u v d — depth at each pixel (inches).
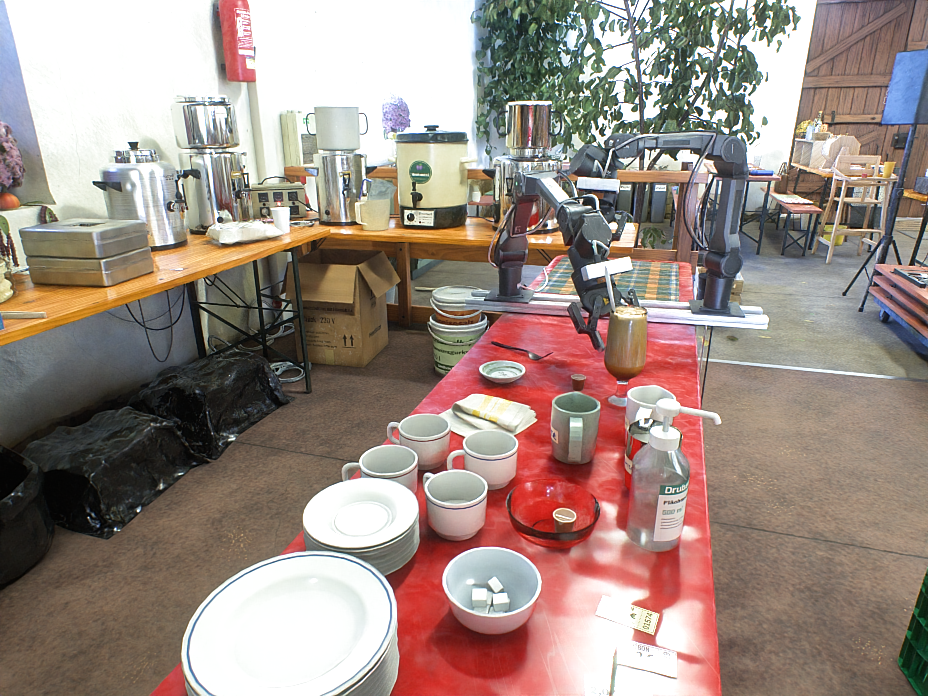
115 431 85.51
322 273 125.35
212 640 21.22
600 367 52.18
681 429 41.55
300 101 161.25
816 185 318.26
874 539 76.03
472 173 138.42
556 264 90.29
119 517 80.69
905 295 141.57
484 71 295.26
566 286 77.99
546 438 40.52
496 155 343.46
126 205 95.03
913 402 112.69
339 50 178.11
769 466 92.31
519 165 112.44
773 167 303.82
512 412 42.79
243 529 79.12
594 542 30.47
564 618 25.81
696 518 32.21
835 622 63.54
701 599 26.75
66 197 100.16
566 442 36.74
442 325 119.96
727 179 58.83
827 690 55.97
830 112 306.84
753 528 78.31
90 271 76.03
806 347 140.50
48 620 64.82
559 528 30.43
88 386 107.46
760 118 298.53
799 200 237.95
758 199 310.63
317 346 132.49
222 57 131.67
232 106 109.43
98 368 109.09
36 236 76.09
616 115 146.04
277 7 148.12
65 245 75.63
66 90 98.19
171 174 98.23
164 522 80.68
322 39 168.61
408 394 118.15
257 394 109.98
